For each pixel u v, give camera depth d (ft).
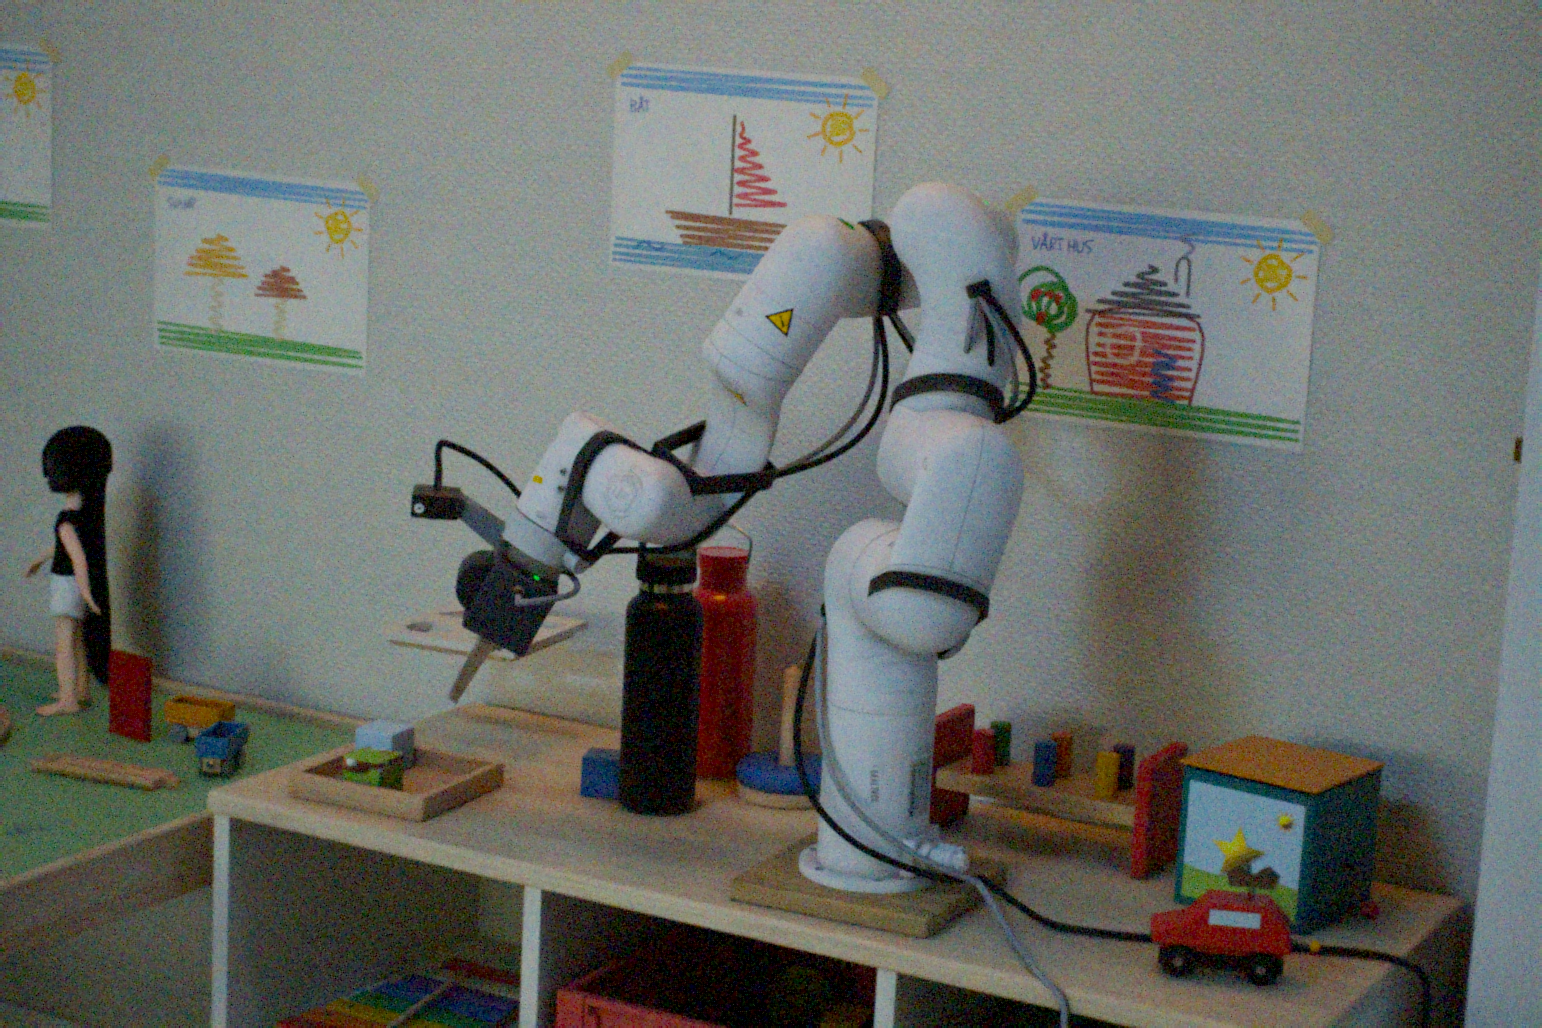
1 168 10.708
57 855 8.634
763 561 9.351
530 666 9.860
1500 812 7.549
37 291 10.713
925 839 7.976
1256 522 8.508
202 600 10.534
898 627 7.564
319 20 9.910
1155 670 8.733
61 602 10.112
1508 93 7.973
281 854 8.978
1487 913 7.604
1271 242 8.360
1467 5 7.994
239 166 10.169
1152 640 8.724
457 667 10.012
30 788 9.299
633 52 9.319
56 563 10.124
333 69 9.910
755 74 9.107
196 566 10.525
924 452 7.558
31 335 10.758
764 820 8.710
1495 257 8.054
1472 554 8.205
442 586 9.995
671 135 9.288
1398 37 8.100
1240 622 8.577
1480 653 8.235
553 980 8.318
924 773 7.938
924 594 7.544
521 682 9.888
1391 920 8.071
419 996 9.195
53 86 10.535
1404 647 8.342
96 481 10.089
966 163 8.801
